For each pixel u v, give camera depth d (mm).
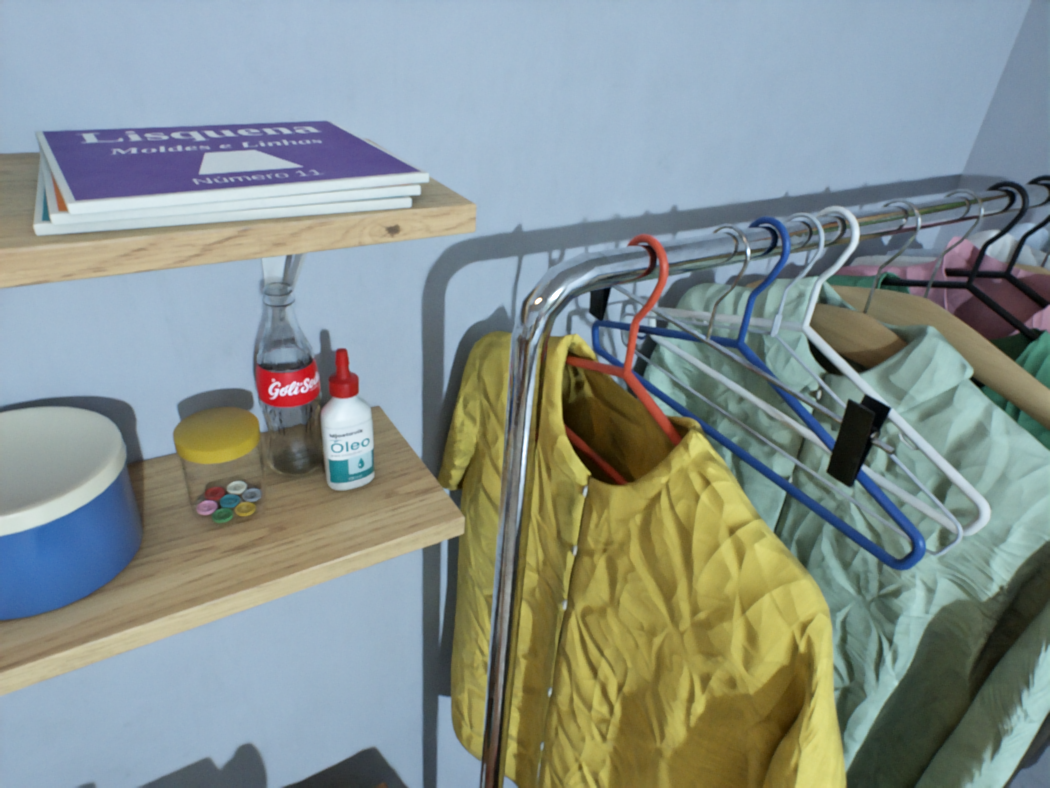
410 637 962
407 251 679
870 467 666
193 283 591
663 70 732
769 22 774
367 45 572
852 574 706
